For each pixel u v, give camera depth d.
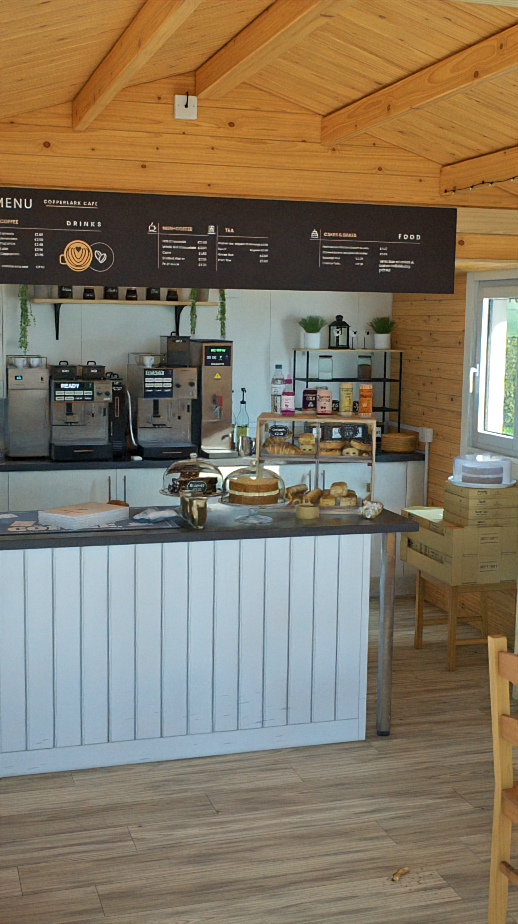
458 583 5.360
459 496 5.431
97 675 4.215
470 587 5.476
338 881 3.420
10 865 3.491
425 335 6.806
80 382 6.202
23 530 4.197
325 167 4.495
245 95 4.364
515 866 3.530
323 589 4.443
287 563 4.383
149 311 6.808
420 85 3.593
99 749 4.250
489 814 3.901
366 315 7.224
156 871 3.466
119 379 6.423
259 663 4.402
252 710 4.419
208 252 4.348
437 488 6.697
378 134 4.495
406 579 6.963
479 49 3.216
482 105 3.778
